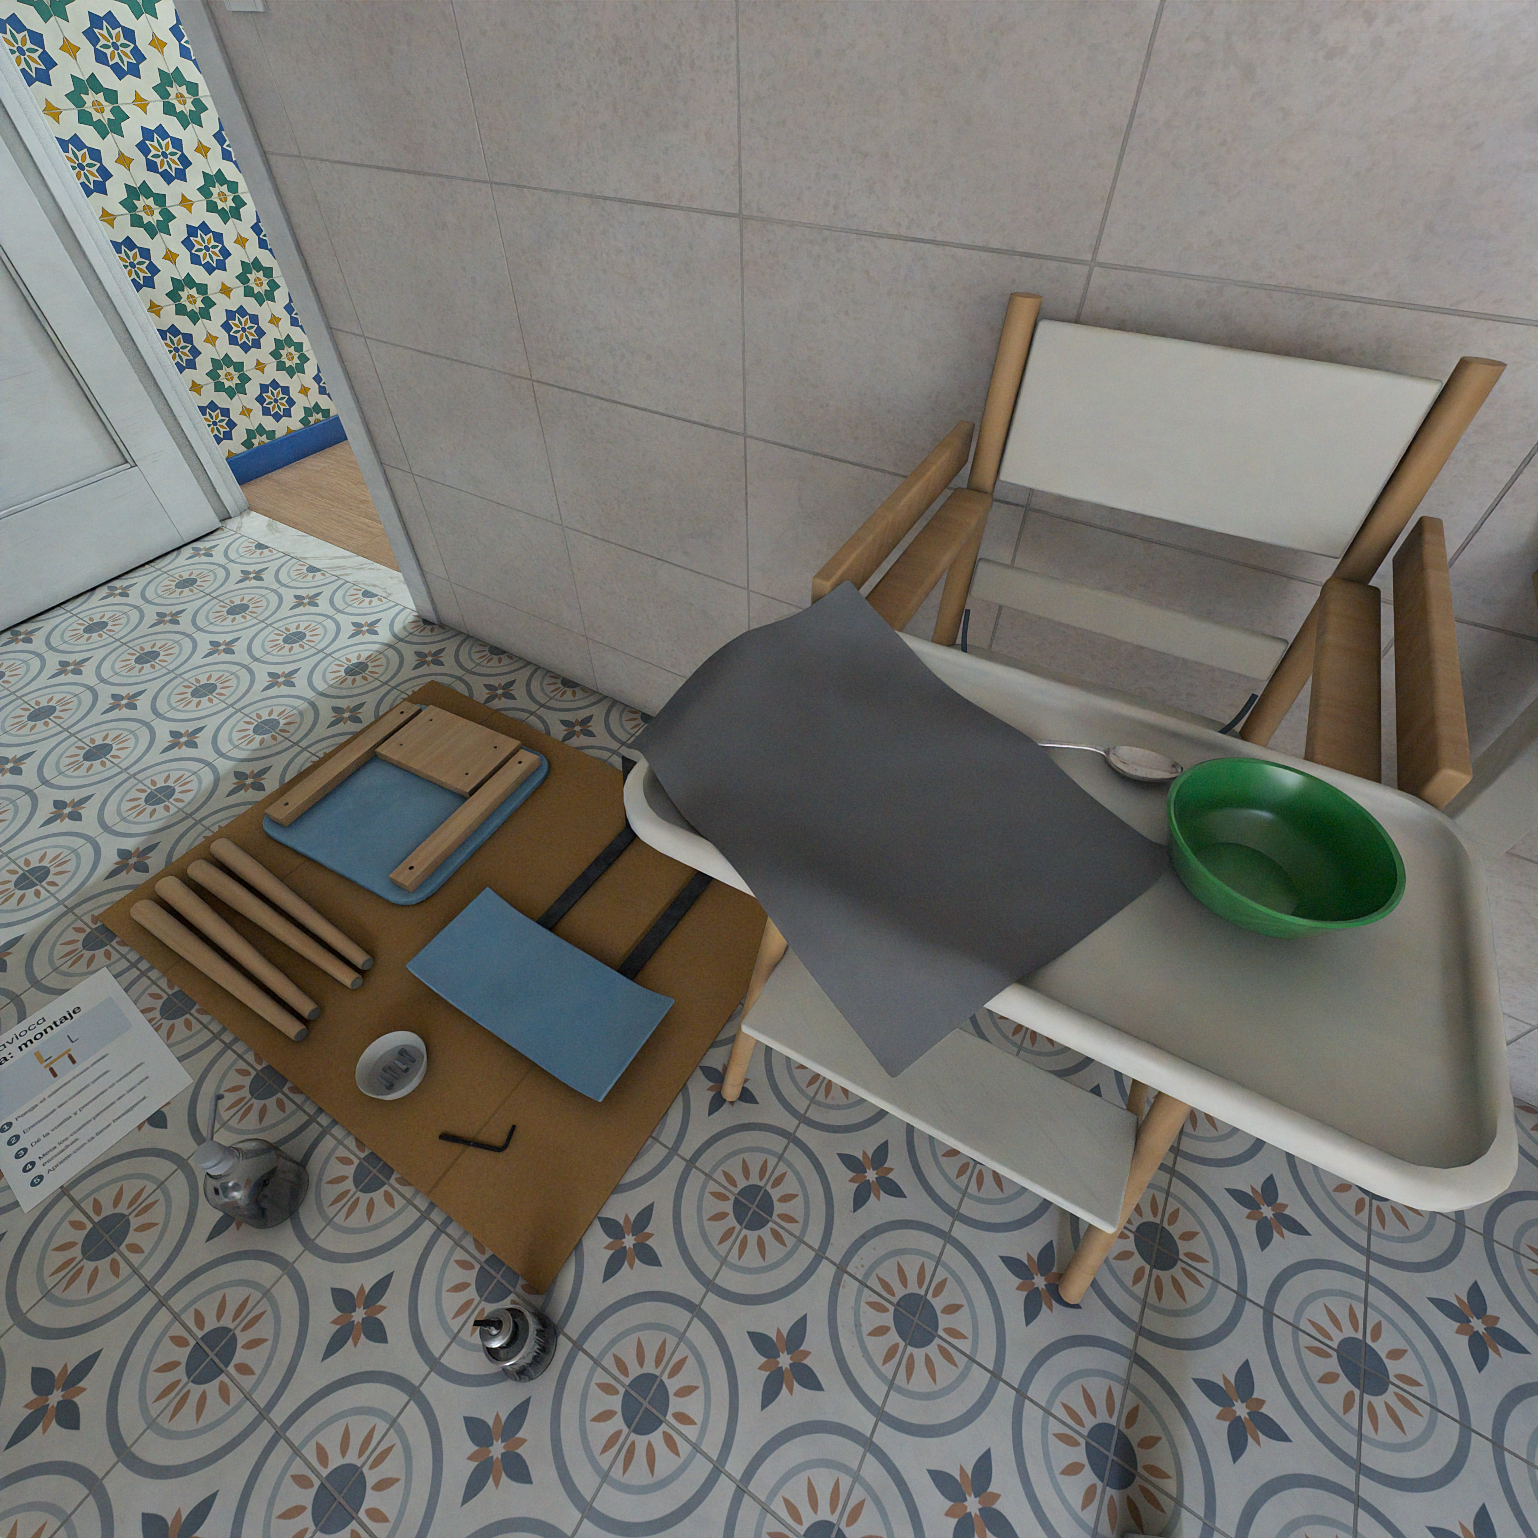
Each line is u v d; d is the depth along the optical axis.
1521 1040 0.996
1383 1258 0.925
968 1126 0.709
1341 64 0.565
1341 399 0.581
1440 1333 0.874
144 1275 0.914
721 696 0.492
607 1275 0.914
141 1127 1.032
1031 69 0.657
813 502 1.054
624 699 1.620
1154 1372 0.850
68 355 1.737
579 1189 0.972
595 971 1.164
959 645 0.863
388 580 1.968
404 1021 1.129
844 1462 0.798
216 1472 0.794
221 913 1.260
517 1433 0.815
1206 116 0.619
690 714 0.478
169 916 1.225
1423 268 0.608
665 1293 0.901
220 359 2.177
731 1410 0.827
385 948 1.214
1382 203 0.598
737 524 1.152
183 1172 0.993
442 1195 0.968
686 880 1.305
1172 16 0.595
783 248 0.862
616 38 0.817
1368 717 0.514
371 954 1.207
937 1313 0.887
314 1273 0.915
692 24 0.771
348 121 1.067
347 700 1.642
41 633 1.810
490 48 0.896
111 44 1.758
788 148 0.795
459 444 1.380
